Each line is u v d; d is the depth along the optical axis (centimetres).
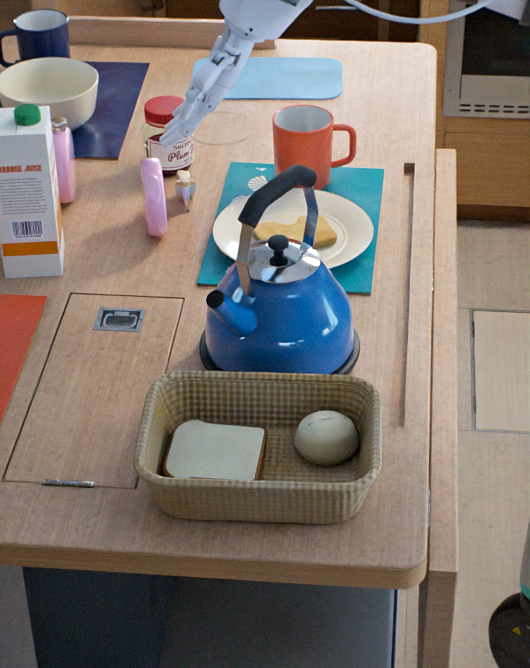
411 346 168.9
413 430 156.8
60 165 189.3
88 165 204.1
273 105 217.6
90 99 207.3
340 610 183.0
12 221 176.9
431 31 305.0
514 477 265.1
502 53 321.3
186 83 223.9
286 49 232.9
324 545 143.1
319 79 223.5
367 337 170.5
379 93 220.1
